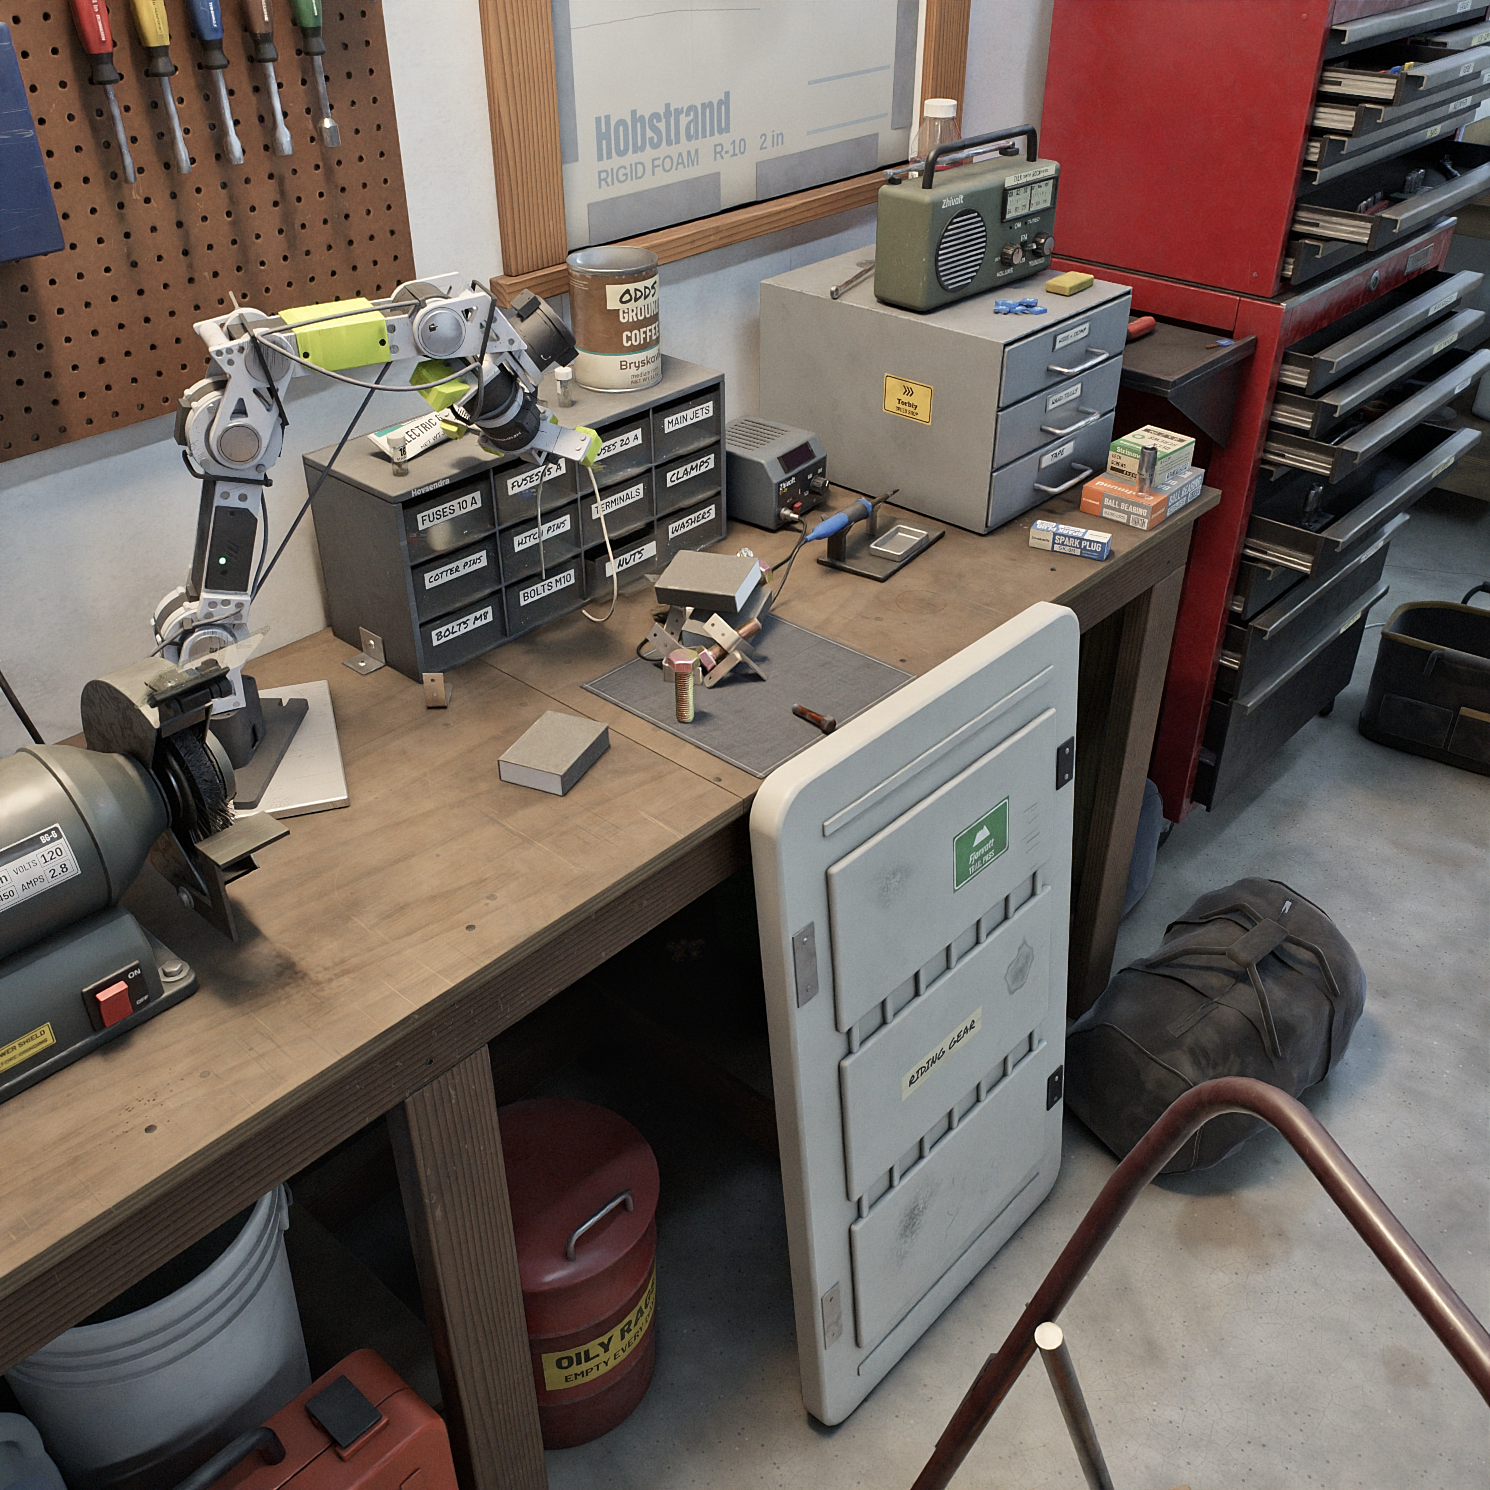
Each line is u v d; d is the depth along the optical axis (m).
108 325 1.313
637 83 1.707
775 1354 1.900
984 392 1.738
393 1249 2.039
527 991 1.263
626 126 1.719
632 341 1.626
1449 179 2.372
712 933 2.271
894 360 1.810
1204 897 2.327
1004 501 1.827
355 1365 1.424
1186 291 2.207
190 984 1.138
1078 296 1.842
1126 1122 2.082
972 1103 1.829
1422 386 2.551
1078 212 2.284
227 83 1.311
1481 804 2.913
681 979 2.184
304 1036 1.106
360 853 1.295
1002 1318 1.943
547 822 1.333
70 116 1.247
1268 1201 2.101
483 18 1.501
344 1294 1.730
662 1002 2.142
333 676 1.553
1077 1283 1.077
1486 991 2.464
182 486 1.453
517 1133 1.758
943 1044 1.703
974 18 2.109
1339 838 2.821
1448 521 4.025
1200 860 2.766
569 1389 1.720
